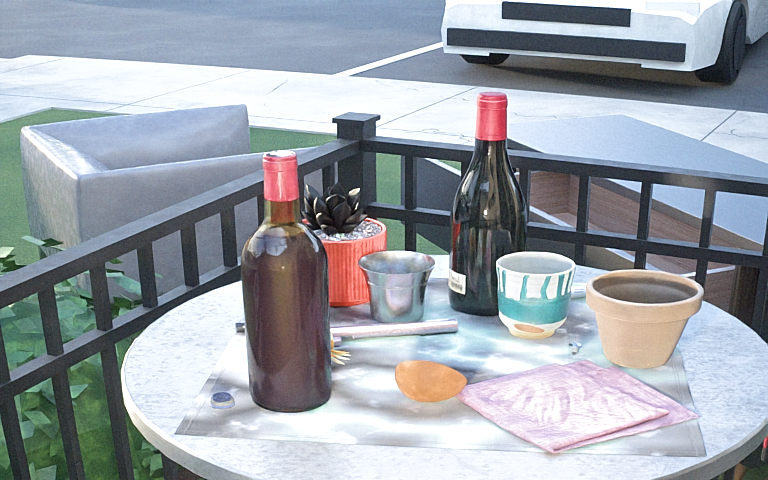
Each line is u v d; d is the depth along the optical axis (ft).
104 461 8.108
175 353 4.169
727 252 6.731
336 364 4.074
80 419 7.965
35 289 5.079
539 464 3.391
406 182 7.471
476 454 3.455
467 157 7.176
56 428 7.710
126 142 11.611
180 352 4.178
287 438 3.553
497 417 3.635
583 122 11.166
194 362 4.095
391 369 4.033
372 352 4.169
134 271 10.177
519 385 3.874
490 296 4.437
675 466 3.361
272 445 3.514
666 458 3.408
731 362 4.058
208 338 4.300
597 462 3.396
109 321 5.650
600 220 10.470
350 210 4.487
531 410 3.697
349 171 7.546
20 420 7.700
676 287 4.100
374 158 7.602
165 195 10.028
